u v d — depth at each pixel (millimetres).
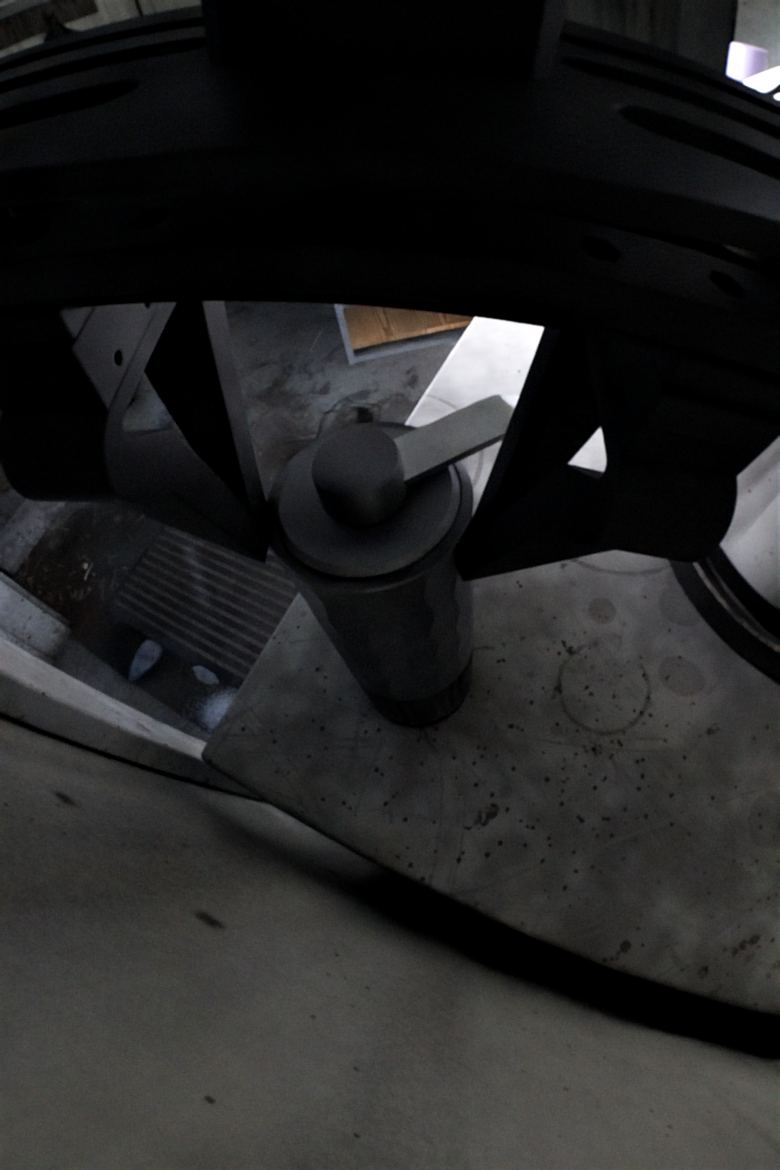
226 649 1281
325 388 1721
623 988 226
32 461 64
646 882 177
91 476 64
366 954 137
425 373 1674
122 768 212
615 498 62
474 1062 84
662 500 61
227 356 99
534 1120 63
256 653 1261
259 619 1306
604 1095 79
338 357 1800
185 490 87
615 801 197
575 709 221
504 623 248
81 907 76
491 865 194
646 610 237
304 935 130
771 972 141
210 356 93
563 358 87
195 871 137
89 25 1236
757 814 178
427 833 206
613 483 62
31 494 68
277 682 254
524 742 218
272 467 1574
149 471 75
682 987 150
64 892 77
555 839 194
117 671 1309
